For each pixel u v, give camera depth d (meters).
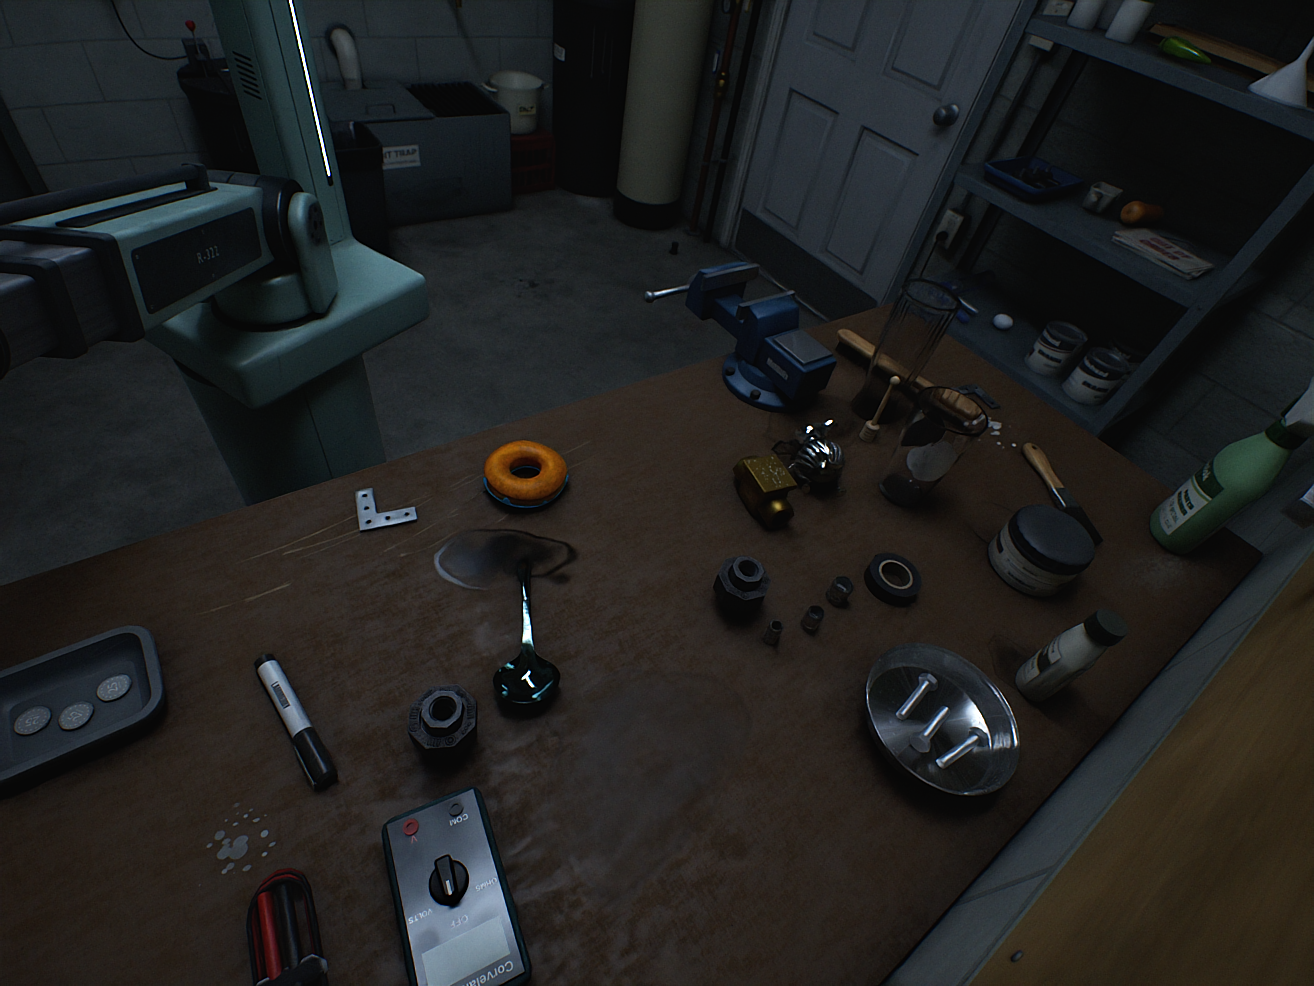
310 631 0.606
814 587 0.732
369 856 0.491
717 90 2.744
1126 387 1.598
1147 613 0.783
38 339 0.499
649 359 2.459
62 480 1.699
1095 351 1.719
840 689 0.650
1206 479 0.813
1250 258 1.325
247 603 0.615
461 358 2.294
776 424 0.920
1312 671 0.324
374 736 0.551
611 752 0.573
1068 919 0.287
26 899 0.441
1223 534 0.908
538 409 2.172
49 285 0.496
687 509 0.784
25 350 0.487
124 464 1.764
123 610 0.592
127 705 0.534
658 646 0.652
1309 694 0.302
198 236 0.675
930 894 0.533
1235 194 1.600
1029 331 1.993
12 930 0.428
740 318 0.914
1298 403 0.743
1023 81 1.869
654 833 0.533
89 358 2.018
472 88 2.953
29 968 0.416
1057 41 1.469
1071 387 1.762
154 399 1.943
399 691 0.580
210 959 0.436
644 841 0.528
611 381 2.333
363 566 0.662
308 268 0.876
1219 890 0.217
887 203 2.395
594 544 0.726
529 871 0.501
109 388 1.945
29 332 0.490
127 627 0.557
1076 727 0.661
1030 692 0.666
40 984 0.412
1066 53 1.783
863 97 2.322
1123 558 0.843
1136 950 0.223
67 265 0.513
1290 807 0.228
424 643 0.615
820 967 0.487
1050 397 1.764
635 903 0.497
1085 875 0.316
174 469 1.778
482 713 0.579
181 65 2.419
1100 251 1.545
